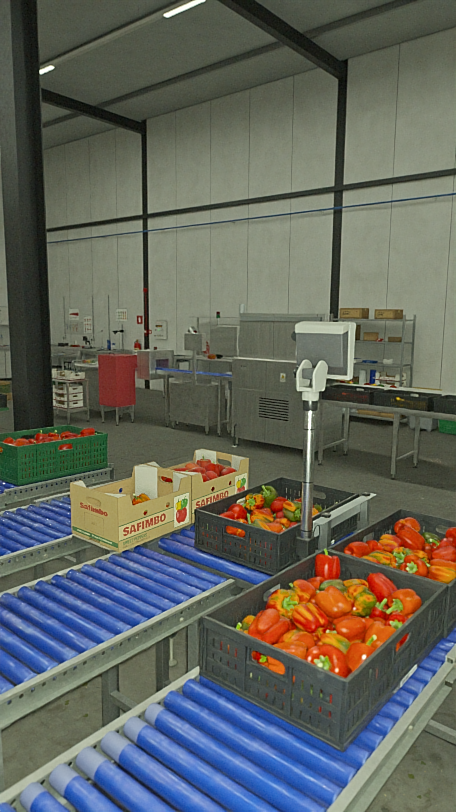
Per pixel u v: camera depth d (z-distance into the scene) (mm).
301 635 1384
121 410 9769
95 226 14096
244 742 1214
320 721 1211
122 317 13840
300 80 10130
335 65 9282
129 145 13024
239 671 1345
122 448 7634
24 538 2312
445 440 8292
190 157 11927
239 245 11388
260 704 1304
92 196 14039
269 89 10549
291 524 2262
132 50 9303
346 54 9379
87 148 13952
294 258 10624
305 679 1226
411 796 2162
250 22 8373
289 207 10567
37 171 5453
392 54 9064
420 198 8935
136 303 13479
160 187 12565
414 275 9245
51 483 3166
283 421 7298
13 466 3051
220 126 11349
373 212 9559
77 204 14439
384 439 8323
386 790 2188
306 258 10464
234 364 7700
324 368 1863
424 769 2291
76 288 14856
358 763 1178
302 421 7116
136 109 12010
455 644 1601
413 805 2122
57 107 11933
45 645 1563
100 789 2181
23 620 1674
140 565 2084
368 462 7024
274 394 7340
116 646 1621
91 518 2268
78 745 1195
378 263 9606
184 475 2460
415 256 9200
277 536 1979
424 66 8780
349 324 1848
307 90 10067
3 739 2431
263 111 10684
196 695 1376
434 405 5912
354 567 1786
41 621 1686
